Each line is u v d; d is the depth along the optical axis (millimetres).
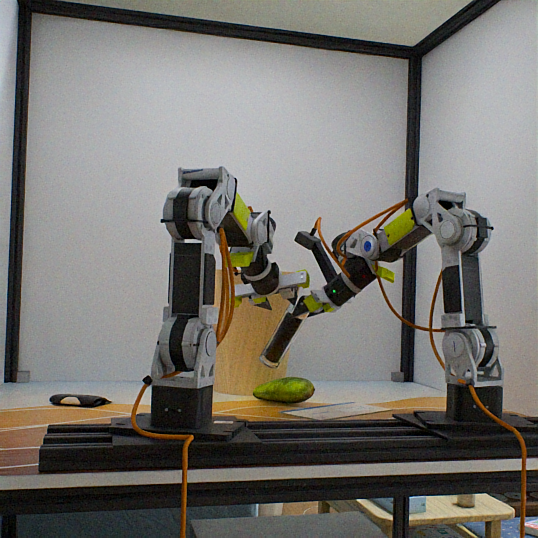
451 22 1813
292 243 1955
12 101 1704
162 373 1043
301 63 1969
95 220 1822
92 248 1819
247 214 1186
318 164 1977
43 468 905
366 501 2321
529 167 1497
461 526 3189
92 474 909
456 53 1830
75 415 1316
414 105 2022
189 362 1016
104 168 1829
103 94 1831
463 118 1782
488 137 1662
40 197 1788
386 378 2020
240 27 1895
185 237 1045
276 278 1339
